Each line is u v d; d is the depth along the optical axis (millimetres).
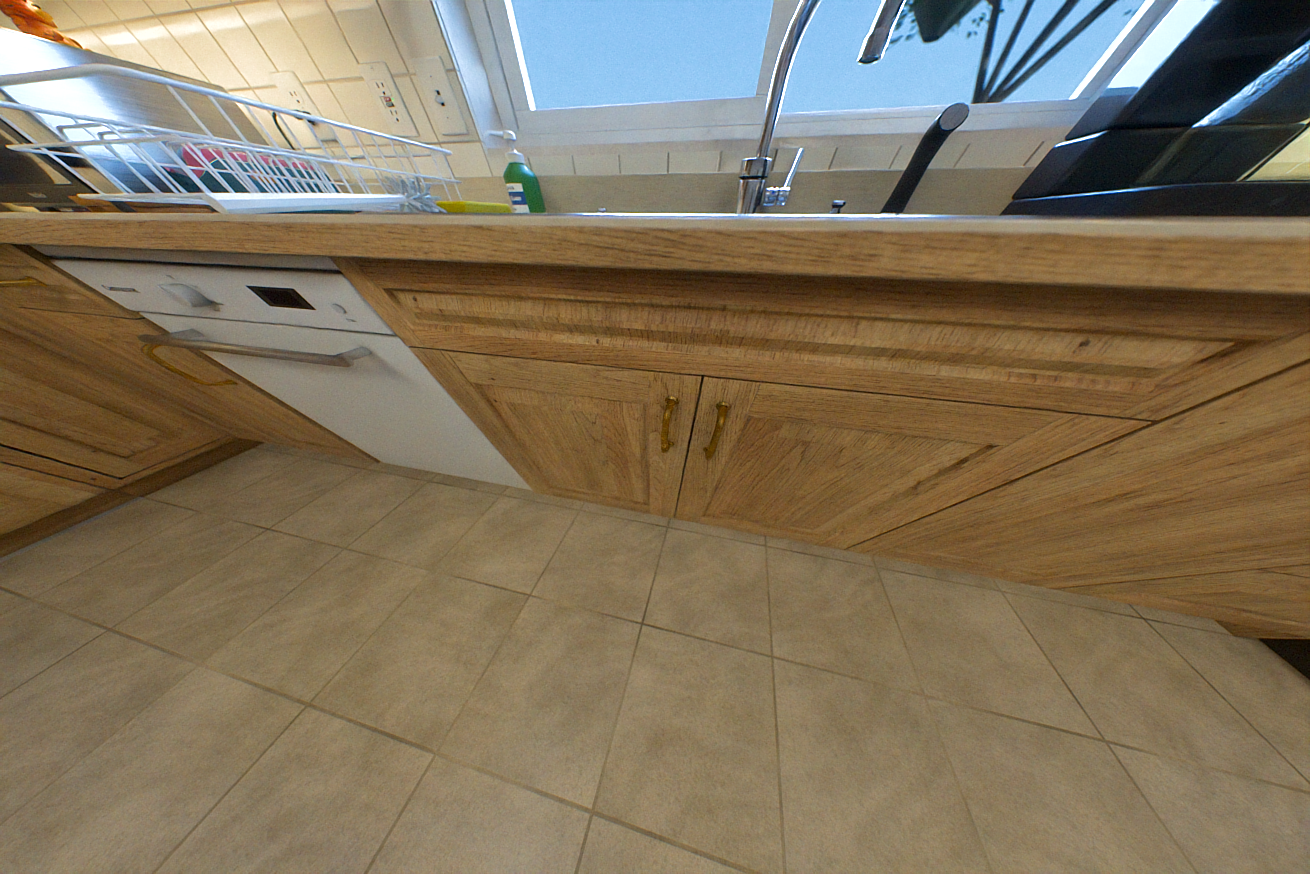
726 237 193
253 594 693
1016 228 161
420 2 468
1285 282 156
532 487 812
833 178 529
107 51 605
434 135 607
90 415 791
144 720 517
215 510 892
